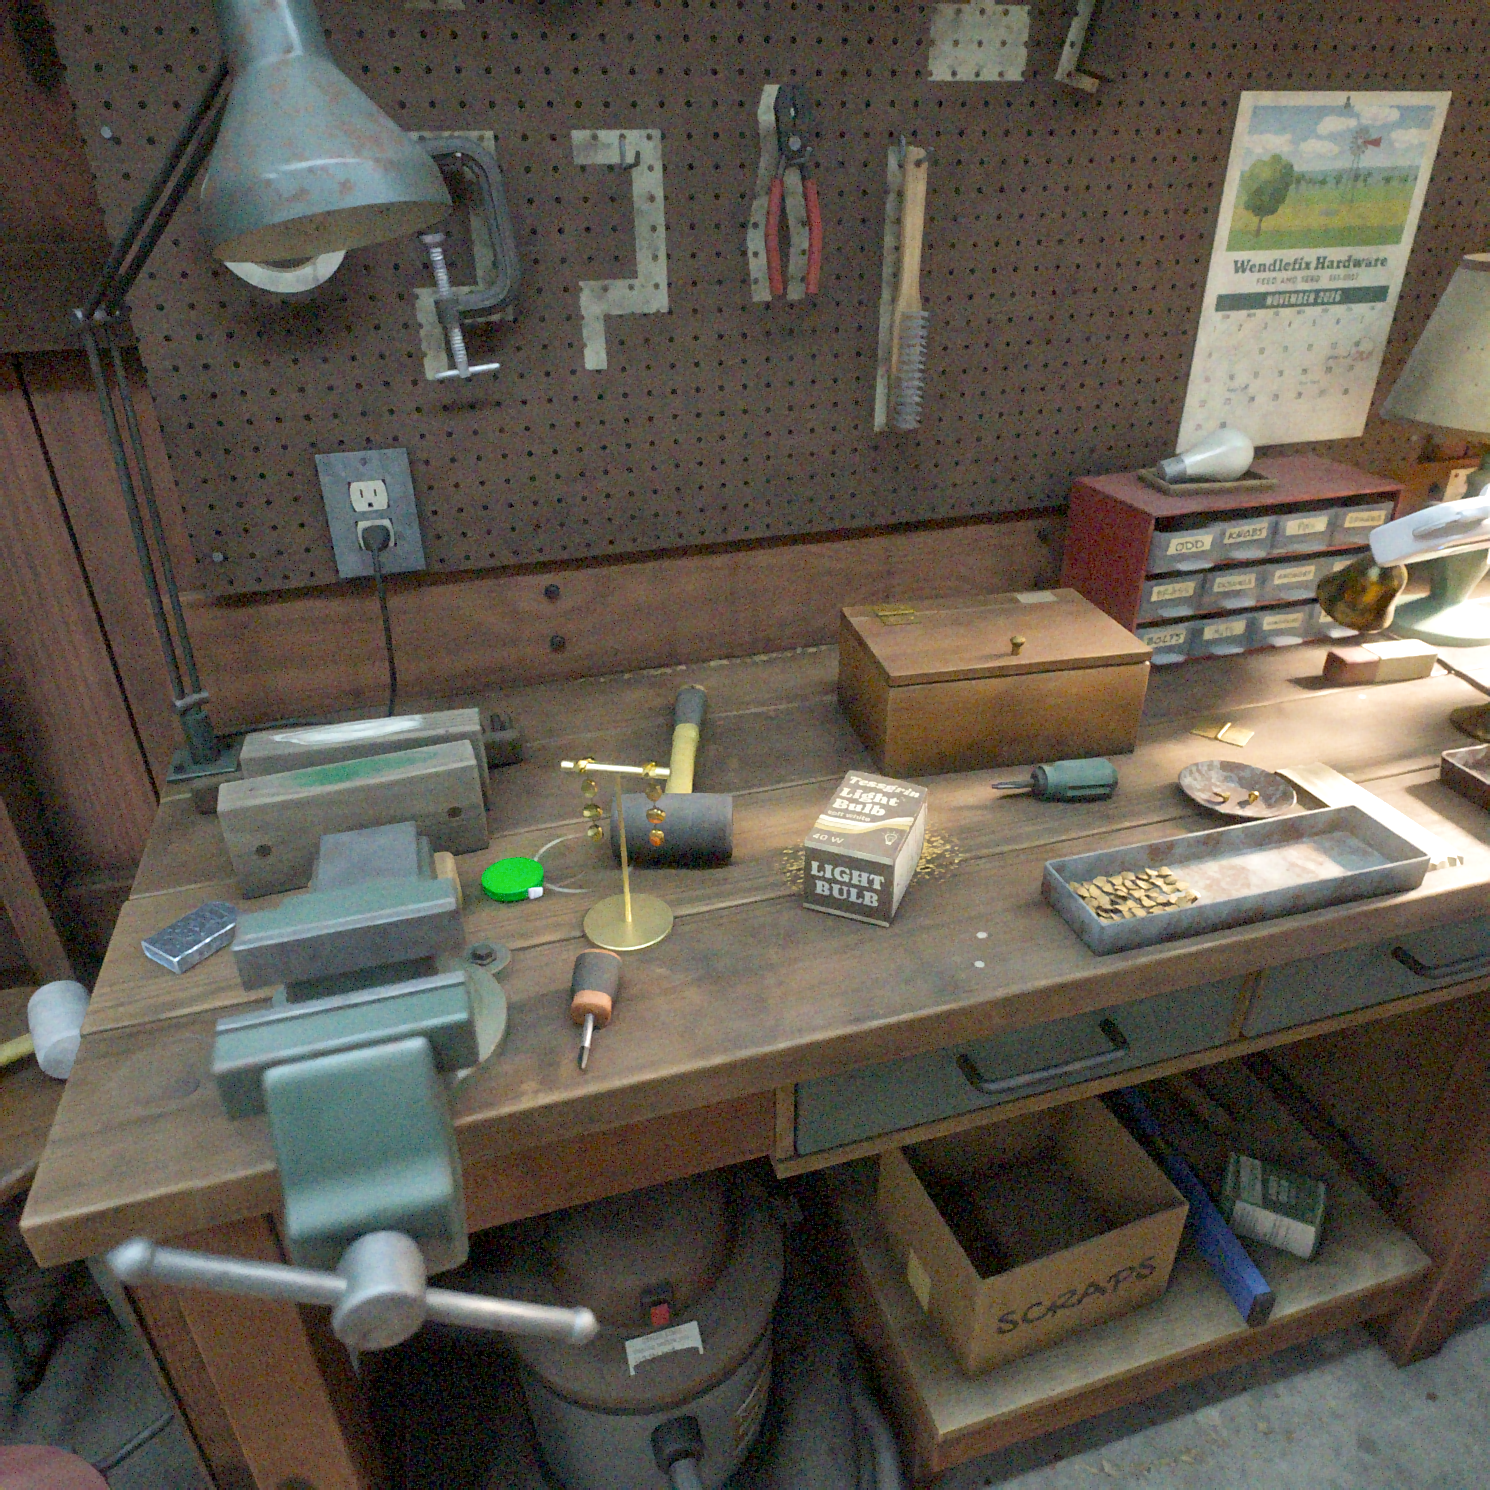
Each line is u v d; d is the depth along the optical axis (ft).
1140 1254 3.942
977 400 3.925
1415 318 4.324
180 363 3.129
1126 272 3.867
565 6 3.006
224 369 3.170
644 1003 2.475
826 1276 4.956
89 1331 4.799
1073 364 3.972
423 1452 4.332
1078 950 2.621
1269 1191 4.355
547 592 3.824
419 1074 1.629
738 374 3.624
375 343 3.256
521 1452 4.327
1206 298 3.998
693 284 3.448
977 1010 2.485
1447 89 3.907
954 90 3.410
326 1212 1.598
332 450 3.359
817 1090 2.665
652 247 3.361
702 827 2.858
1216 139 3.737
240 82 1.950
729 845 2.877
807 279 3.394
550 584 3.816
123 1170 2.082
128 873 4.164
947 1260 3.864
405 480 3.433
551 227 3.252
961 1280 3.782
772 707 3.804
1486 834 3.040
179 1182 2.056
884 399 3.817
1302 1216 4.258
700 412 3.645
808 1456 4.300
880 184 3.476
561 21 3.019
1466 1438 4.328
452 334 3.193
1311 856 2.939
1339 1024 3.216
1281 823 2.957
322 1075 1.592
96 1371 4.639
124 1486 4.234
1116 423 4.141
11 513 3.544
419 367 3.323
